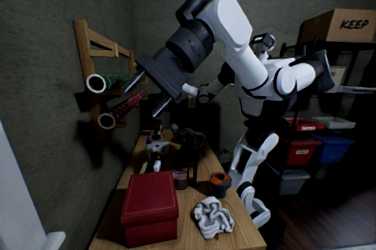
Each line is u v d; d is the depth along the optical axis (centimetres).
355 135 160.6
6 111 24.8
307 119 146.4
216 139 156.5
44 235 30.1
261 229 114.2
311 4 126.3
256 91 45.0
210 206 58.9
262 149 83.9
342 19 104.6
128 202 46.6
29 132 28.8
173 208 44.8
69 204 39.6
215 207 57.0
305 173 151.8
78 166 43.8
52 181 34.1
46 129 32.7
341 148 142.8
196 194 67.6
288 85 42.9
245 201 87.3
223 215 54.1
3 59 24.5
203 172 82.8
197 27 30.6
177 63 31.9
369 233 130.1
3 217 22.8
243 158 95.1
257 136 86.8
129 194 49.6
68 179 39.4
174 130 76.0
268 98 52.5
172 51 31.4
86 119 48.6
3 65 24.5
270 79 42.5
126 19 98.5
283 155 145.1
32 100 29.5
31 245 27.3
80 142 45.0
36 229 28.4
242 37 33.2
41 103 31.6
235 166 96.8
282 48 133.3
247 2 120.4
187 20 31.4
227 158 139.1
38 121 30.8
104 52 45.7
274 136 84.6
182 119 145.2
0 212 22.4
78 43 44.2
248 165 86.0
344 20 104.8
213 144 158.0
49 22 34.2
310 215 145.9
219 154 138.7
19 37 27.2
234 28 31.9
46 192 32.4
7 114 24.9
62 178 37.2
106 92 49.4
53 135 34.7
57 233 32.5
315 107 158.2
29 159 28.6
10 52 25.6
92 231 50.8
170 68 31.8
